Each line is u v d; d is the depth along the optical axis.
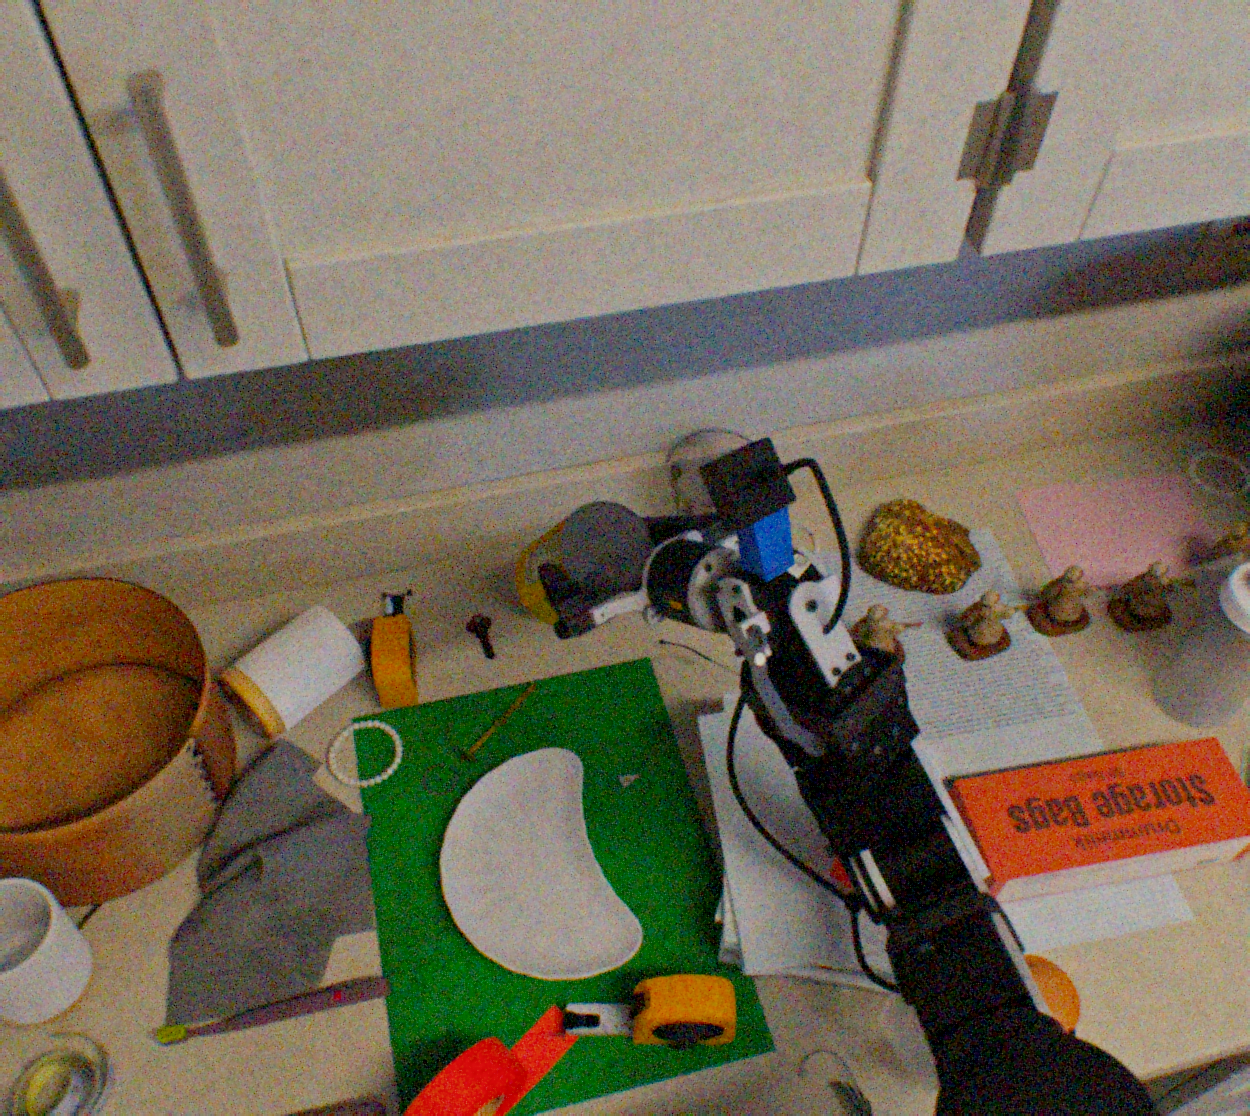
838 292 1.012
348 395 0.965
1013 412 1.176
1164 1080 1.293
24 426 0.908
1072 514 1.183
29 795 0.954
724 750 0.929
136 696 1.023
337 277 0.494
